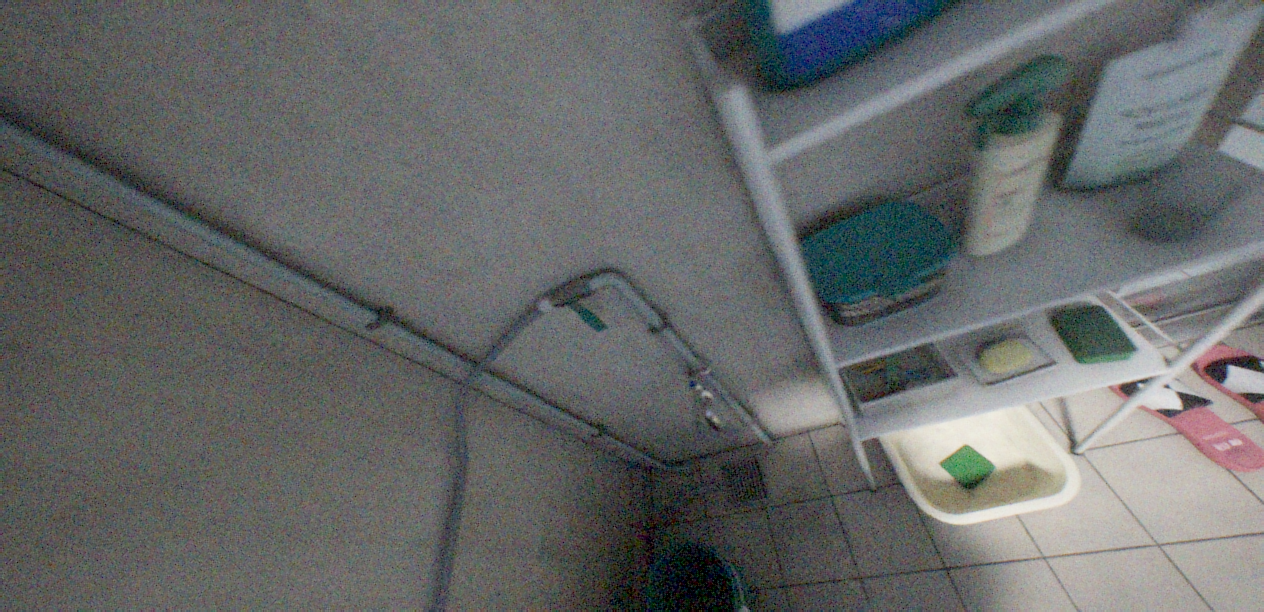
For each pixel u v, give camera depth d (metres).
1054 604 0.802
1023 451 0.945
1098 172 0.435
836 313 0.483
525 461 0.934
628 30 0.367
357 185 0.470
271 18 0.341
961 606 0.861
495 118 0.421
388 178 0.466
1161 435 0.867
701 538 1.200
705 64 0.374
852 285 0.446
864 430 0.722
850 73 0.258
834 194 0.533
